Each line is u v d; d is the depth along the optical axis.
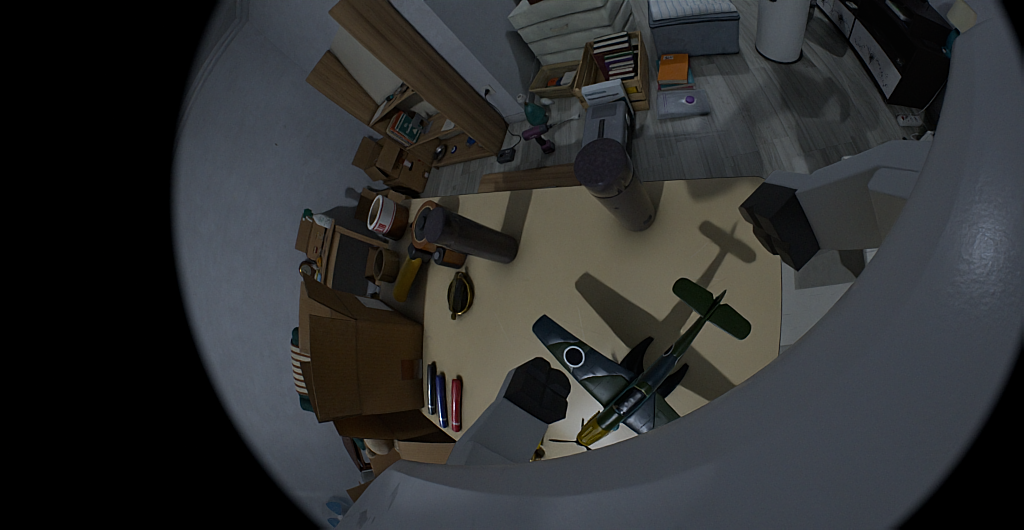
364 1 0.524
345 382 0.186
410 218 0.550
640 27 1.675
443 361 0.356
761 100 1.121
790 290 0.775
